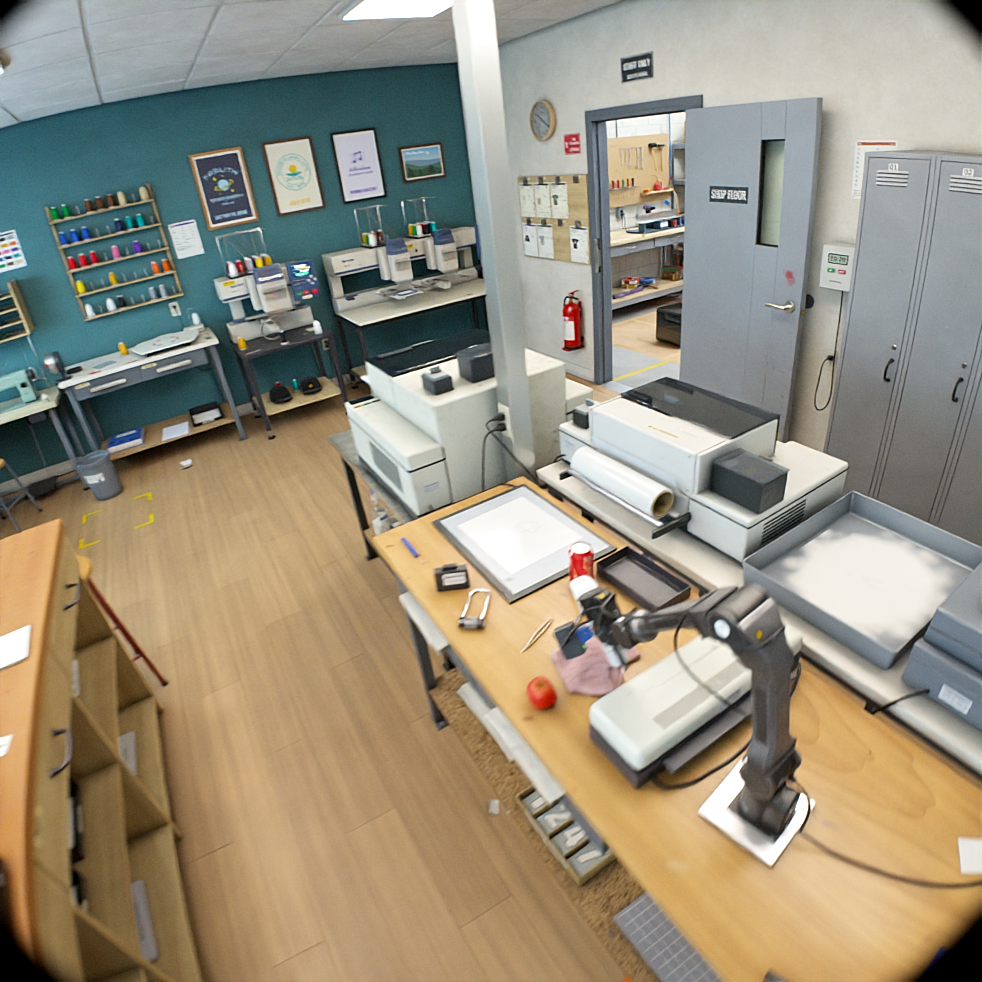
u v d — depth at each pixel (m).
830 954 0.716
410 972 1.458
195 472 4.405
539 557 1.602
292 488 3.990
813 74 2.563
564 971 1.423
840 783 0.948
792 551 1.499
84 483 4.361
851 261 2.683
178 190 4.385
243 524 3.649
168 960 1.412
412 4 2.808
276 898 1.667
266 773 2.074
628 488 1.596
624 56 3.495
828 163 2.688
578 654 1.168
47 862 0.935
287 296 4.549
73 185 3.990
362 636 2.658
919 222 2.067
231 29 2.772
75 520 3.963
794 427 3.446
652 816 0.956
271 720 2.290
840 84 2.474
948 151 2.190
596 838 1.044
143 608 3.008
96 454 4.223
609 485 1.659
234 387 5.224
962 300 2.031
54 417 4.077
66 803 1.133
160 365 4.280
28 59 2.265
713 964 0.749
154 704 2.282
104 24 2.161
